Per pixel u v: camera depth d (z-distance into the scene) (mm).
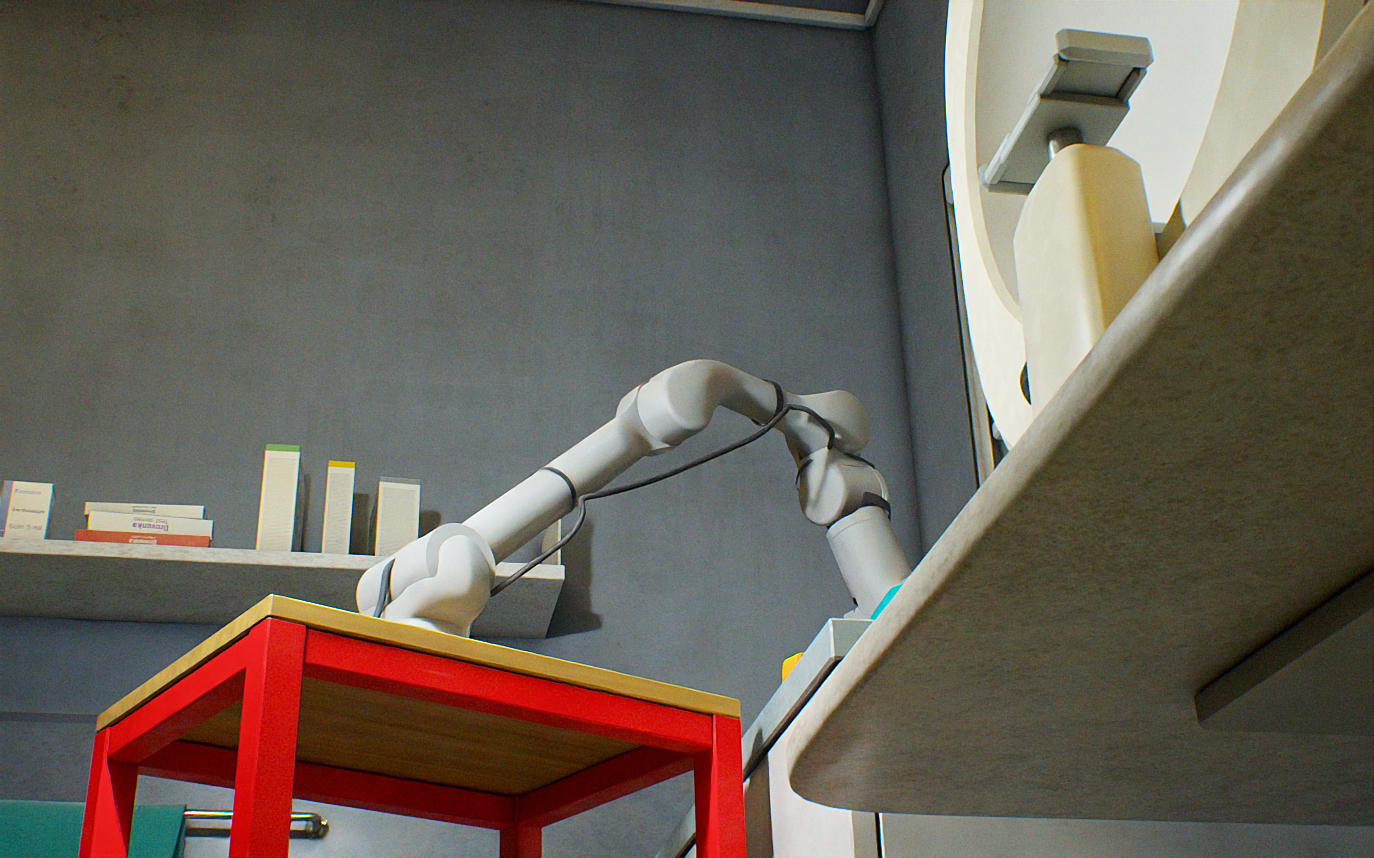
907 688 829
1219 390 560
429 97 2823
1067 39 902
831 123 2955
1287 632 759
